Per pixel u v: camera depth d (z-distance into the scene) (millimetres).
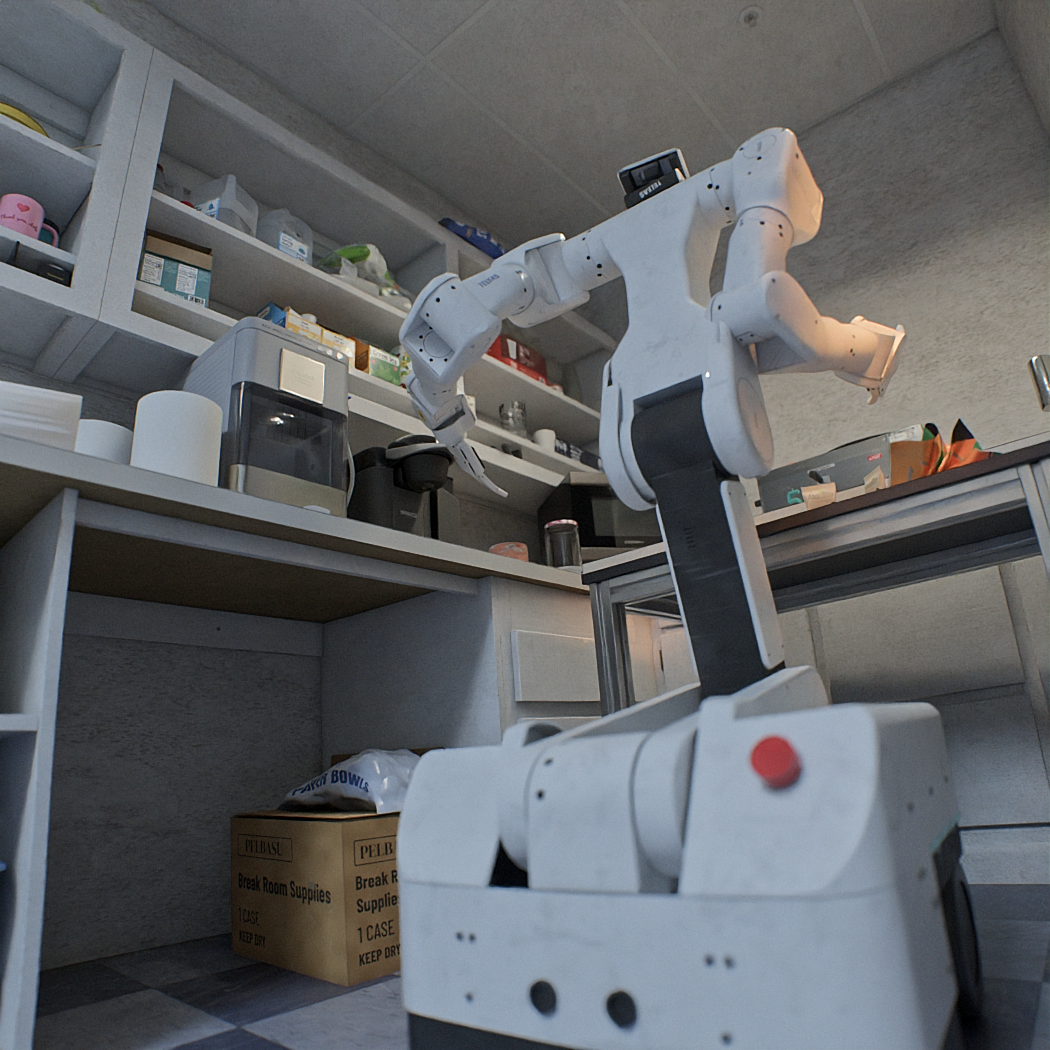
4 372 1449
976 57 2260
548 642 1622
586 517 2245
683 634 1931
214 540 1122
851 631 1643
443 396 1353
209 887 1516
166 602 1595
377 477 1722
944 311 2209
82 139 1696
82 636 1454
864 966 464
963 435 1078
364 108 2439
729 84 2442
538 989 598
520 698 1507
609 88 2441
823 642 1682
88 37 1527
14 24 1480
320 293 1939
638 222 1209
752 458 966
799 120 2610
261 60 2203
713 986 512
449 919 677
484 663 1523
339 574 1467
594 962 576
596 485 2292
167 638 1584
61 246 1574
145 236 1535
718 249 2831
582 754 669
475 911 660
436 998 665
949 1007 547
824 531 1150
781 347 1051
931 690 1502
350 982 1112
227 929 1518
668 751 616
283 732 1772
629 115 2564
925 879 578
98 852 1362
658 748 626
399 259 2439
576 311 3274
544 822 651
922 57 2341
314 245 2240
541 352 3105
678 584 1033
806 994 471
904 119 2397
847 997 459
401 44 2204
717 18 2185
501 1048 613
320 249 2257
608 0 2109
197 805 1550
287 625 1843
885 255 2370
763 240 995
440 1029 658
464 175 2805
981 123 2216
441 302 1123
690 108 2544
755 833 543
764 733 597
